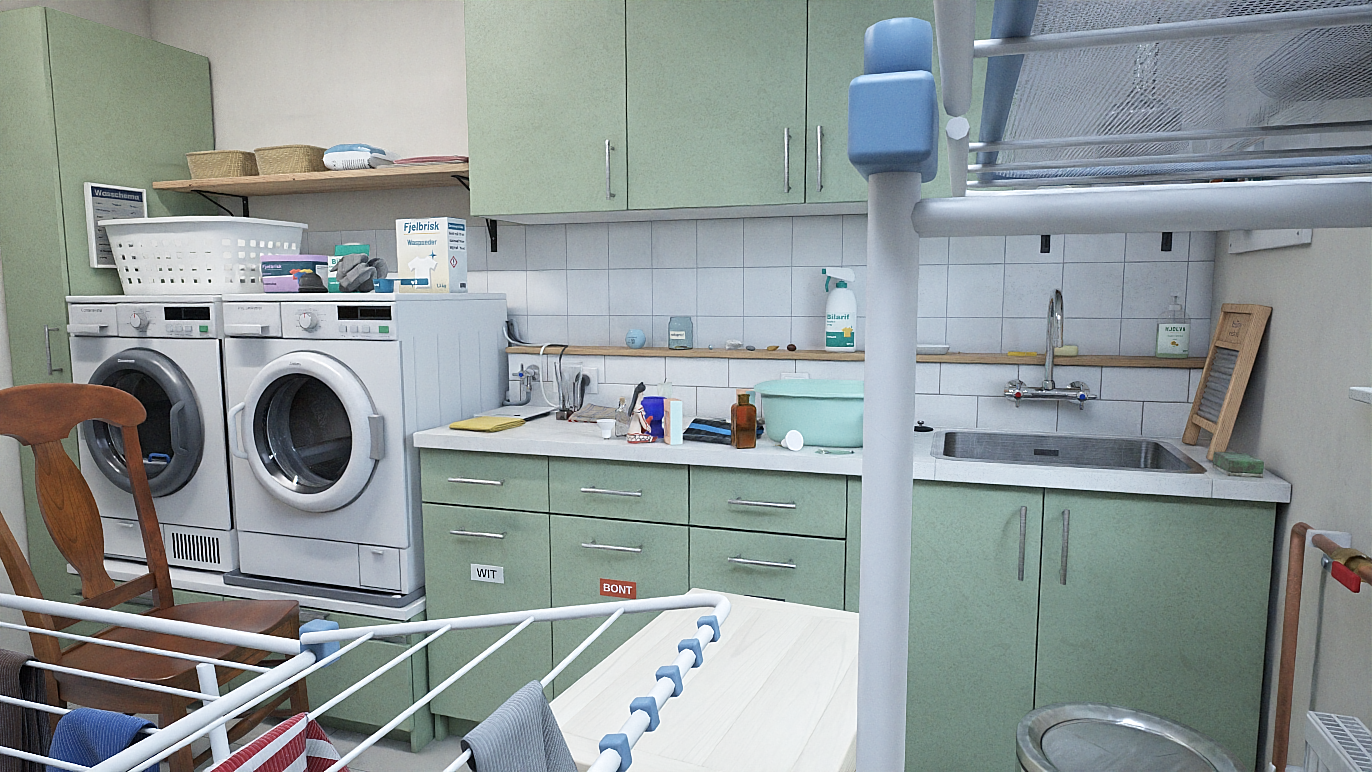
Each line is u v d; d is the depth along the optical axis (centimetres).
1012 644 183.3
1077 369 217.4
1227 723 171.5
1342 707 137.9
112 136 276.0
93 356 259.7
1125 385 214.3
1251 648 168.6
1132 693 176.6
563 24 230.6
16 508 278.7
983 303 235.1
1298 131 37.5
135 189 281.9
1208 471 172.6
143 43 285.3
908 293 34.3
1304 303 158.8
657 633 136.9
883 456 35.1
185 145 302.0
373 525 232.8
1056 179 54.3
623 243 267.3
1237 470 167.5
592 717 109.8
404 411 227.4
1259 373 181.3
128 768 66.3
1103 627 177.0
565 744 62.8
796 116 213.4
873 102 31.4
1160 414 212.5
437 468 225.8
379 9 286.5
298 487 236.2
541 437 216.3
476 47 239.7
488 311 266.3
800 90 212.4
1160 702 175.1
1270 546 165.6
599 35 227.7
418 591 233.5
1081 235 225.5
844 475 190.9
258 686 78.5
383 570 233.6
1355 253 138.9
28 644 283.8
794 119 213.6
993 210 33.0
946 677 188.6
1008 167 48.2
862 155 31.8
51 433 203.8
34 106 258.0
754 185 218.8
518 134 238.5
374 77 290.1
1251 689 169.4
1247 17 22.7
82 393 212.9
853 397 196.6
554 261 275.6
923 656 189.8
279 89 303.2
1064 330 229.4
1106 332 226.1
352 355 228.7
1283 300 169.2
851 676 121.3
